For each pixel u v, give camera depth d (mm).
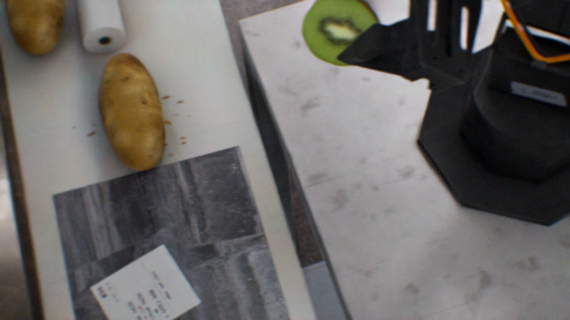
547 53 896
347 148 1033
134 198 1054
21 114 1114
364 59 686
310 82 1074
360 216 994
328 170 1021
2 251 1003
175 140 1087
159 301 995
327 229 989
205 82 1122
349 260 972
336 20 735
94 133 1096
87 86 1127
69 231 1039
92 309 996
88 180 1069
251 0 2338
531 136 935
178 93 1116
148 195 1055
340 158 1027
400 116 1048
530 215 975
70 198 1058
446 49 664
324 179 1017
